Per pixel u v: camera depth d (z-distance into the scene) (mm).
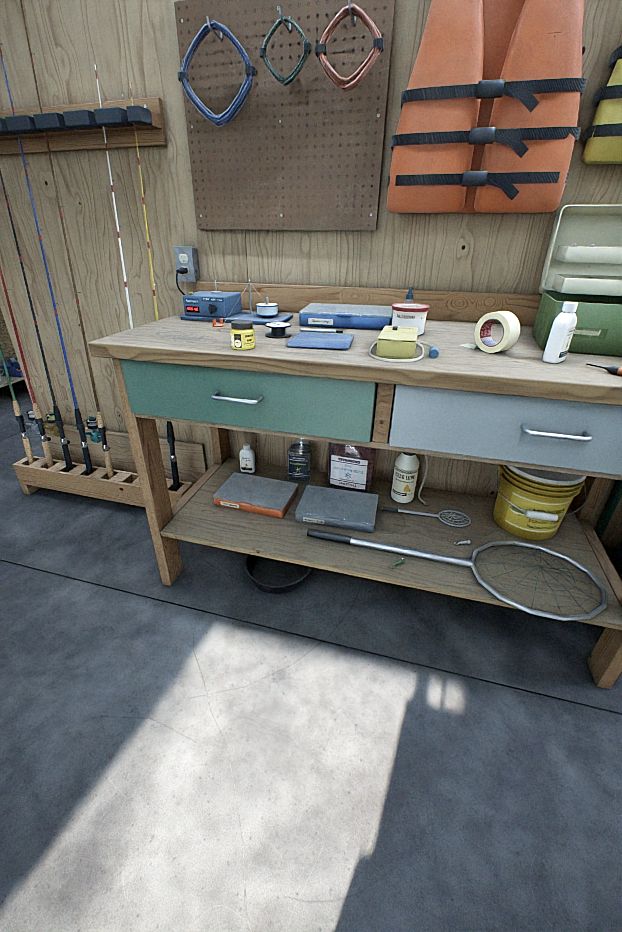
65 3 1230
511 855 862
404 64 1090
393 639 1326
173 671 1224
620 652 1107
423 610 1429
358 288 1367
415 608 1436
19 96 1391
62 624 1368
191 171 1335
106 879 826
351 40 1078
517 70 960
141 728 1082
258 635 1336
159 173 1388
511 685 1191
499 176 1054
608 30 963
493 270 1258
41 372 1952
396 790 964
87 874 832
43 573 1571
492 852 866
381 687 1185
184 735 1068
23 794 951
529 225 1181
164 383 1077
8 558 1642
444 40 971
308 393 977
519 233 1196
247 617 1398
